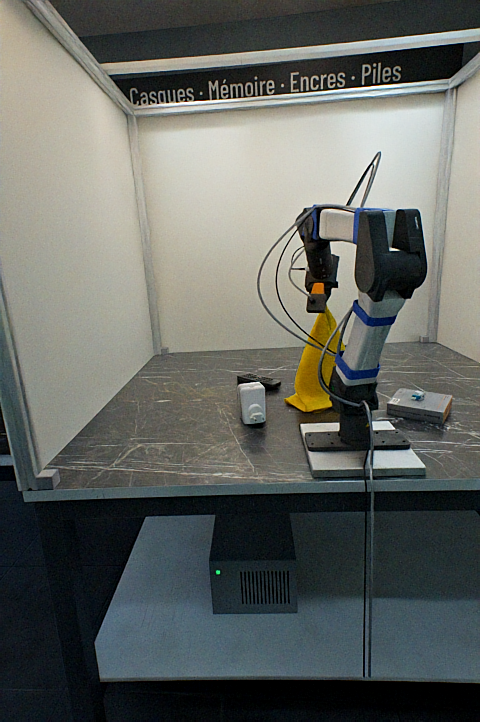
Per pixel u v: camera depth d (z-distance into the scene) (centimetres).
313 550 127.7
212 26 192.1
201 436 93.3
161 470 79.5
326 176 156.9
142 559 128.1
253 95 189.1
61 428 91.0
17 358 70.9
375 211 61.7
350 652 95.9
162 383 134.3
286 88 187.4
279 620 104.7
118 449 89.4
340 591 112.3
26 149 82.7
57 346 90.8
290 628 102.4
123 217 141.6
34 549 170.7
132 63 121.2
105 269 122.1
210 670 93.6
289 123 152.8
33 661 123.8
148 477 77.2
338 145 154.0
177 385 131.3
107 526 181.9
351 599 109.7
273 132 153.7
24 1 85.1
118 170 138.9
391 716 104.4
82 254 106.3
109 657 98.1
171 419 104.1
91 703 89.1
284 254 164.7
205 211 161.8
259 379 125.6
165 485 74.2
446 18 184.5
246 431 94.5
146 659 97.0
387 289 63.5
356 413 78.7
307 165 156.1
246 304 170.5
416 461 74.3
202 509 76.2
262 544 108.0
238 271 167.2
